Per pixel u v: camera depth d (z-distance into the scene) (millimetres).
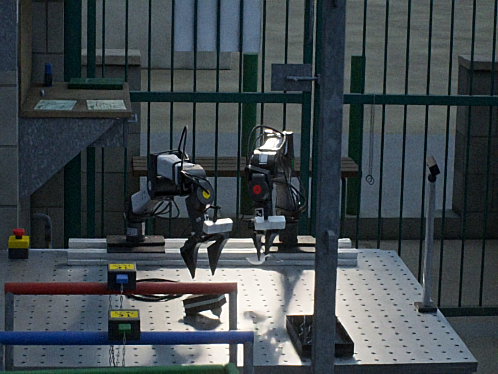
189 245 3832
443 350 3639
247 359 2943
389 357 3577
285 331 3763
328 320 1585
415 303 4003
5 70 4823
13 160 4882
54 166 5042
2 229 4924
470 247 7700
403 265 4442
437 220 7827
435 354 3607
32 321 3779
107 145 5137
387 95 6017
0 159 4877
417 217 7811
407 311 3966
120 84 5509
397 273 4350
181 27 5891
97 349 3574
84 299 3992
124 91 5475
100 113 5007
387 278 4292
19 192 5046
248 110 7647
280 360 3535
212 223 3788
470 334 6205
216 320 3840
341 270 4367
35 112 4980
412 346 3666
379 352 3613
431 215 3937
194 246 3814
